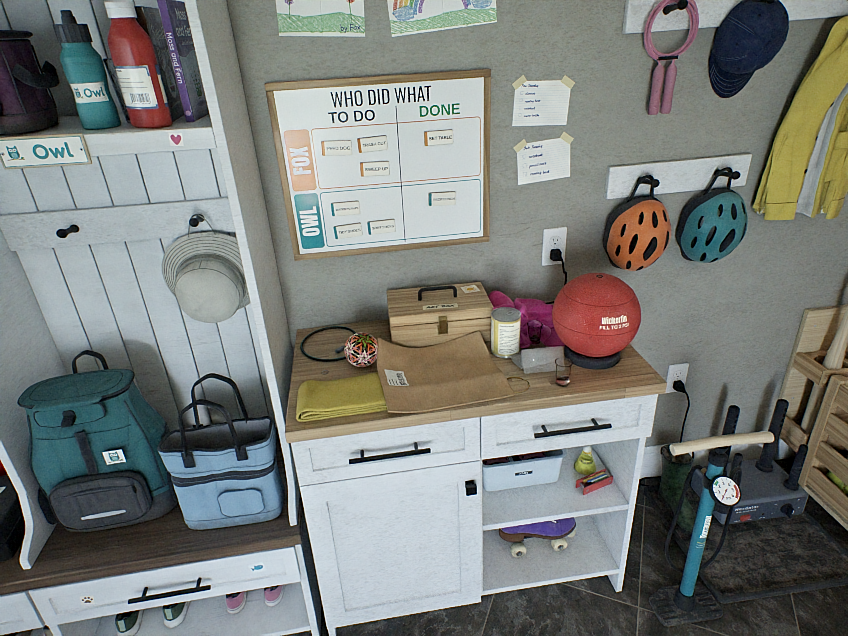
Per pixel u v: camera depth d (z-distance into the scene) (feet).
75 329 5.045
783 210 5.320
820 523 6.199
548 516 5.019
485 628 5.367
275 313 4.702
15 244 4.587
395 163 4.793
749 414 6.823
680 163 5.163
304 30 4.295
